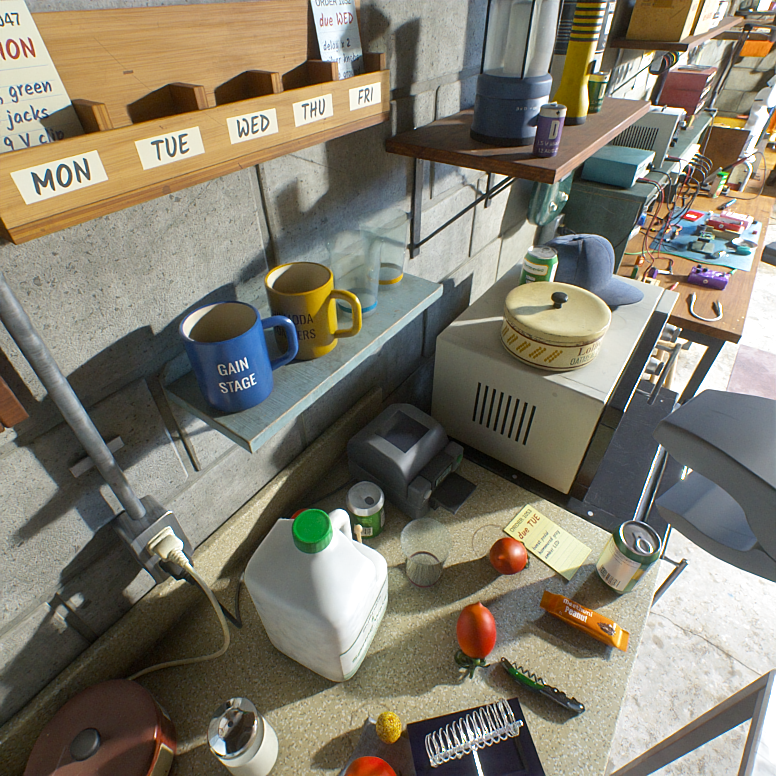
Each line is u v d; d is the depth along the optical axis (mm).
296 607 531
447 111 825
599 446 816
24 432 444
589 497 940
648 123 1579
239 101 440
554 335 773
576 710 609
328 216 674
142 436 555
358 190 707
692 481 378
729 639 1507
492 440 972
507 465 1003
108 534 569
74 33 353
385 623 703
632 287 1009
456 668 657
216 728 498
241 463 726
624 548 670
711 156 2477
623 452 1028
